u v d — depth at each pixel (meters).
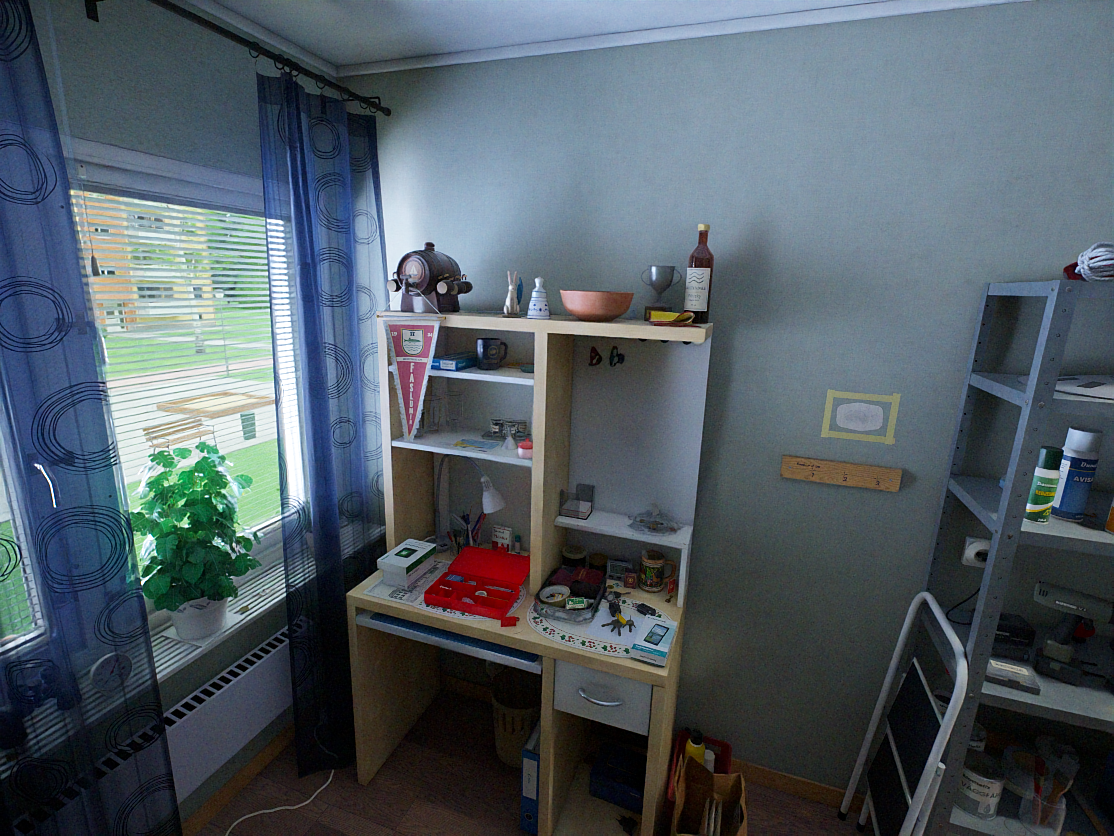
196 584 1.479
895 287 1.555
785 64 1.533
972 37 1.388
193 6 1.493
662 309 1.663
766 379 1.721
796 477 1.731
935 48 1.417
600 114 1.723
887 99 1.472
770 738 1.968
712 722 2.032
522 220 1.878
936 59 1.421
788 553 1.810
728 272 1.694
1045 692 1.321
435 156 1.936
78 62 1.262
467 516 2.019
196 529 1.450
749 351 1.721
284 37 1.752
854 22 1.462
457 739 2.164
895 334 1.579
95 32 1.287
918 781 1.436
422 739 2.159
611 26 1.607
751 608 1.891
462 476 2.136
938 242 1.500
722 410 1.786
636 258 1.778
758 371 1.724
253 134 1.707
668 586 1.833
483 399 2.034
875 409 1.635
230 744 1.747
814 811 1.912
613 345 1.809
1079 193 1.382
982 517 1.333
